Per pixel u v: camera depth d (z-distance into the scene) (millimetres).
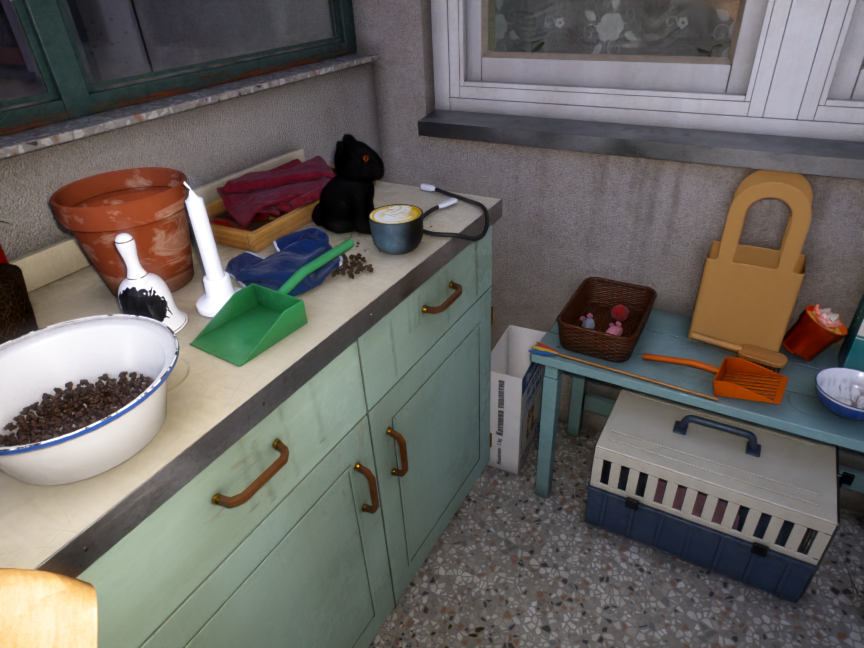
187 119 1036
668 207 1271
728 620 1196
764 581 1225
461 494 1338
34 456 478
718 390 1105
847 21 1008
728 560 1246
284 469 722
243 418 609
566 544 1367
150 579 572
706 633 1175
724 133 1175
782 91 1103
